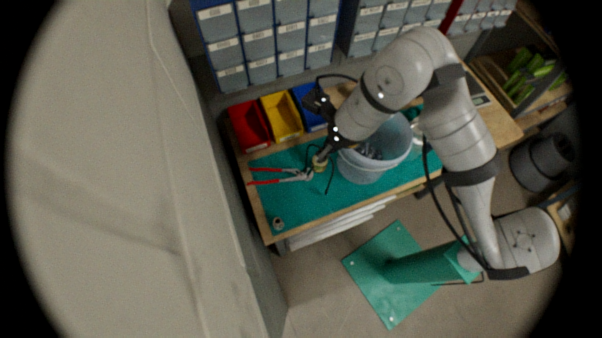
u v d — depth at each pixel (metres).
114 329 0.080
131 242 0.116
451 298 1.475
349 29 0.660
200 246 0.227
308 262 1.581
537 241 0.288
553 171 1.584
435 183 1.521
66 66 0.102
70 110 0.098
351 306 1.468
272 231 0.776
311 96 0.487
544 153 1.595
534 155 1.686
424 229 1.672
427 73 0.265
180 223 0.200
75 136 0.097
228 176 0.718
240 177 1.349
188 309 0.151
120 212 0.119
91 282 0.079
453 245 0.886
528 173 1.716
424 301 1.473
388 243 1.621
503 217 0.352
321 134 0.934
